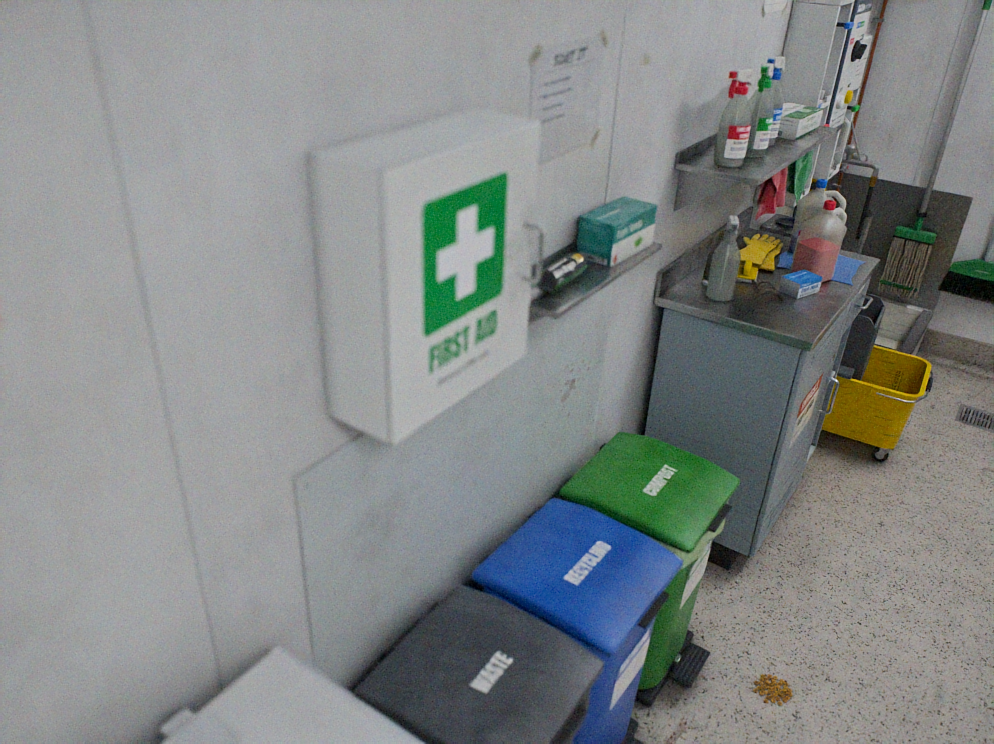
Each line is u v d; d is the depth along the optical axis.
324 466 1.390
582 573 1.796
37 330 0.899
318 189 1.152
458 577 1.954
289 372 1.251
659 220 2.297
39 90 0.821
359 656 1.689
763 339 2.309
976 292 3.809
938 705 2.294
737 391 2.424
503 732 1.456
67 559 1.026
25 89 0.809
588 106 1.749
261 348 1.187
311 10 1.068
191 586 1.224
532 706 1.509
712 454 2.565
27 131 0.824
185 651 1.258
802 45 2.679
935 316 3.998
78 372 0.956
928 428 3.530
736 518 2.610
